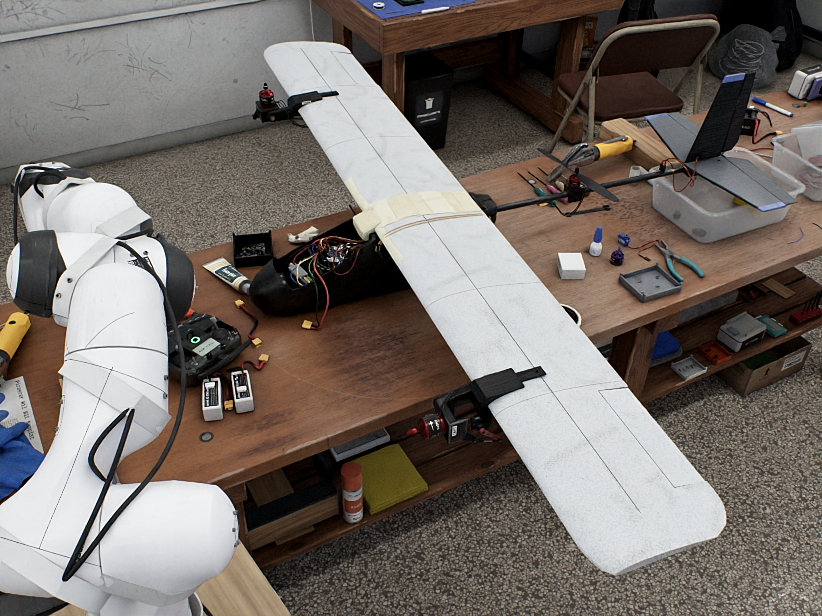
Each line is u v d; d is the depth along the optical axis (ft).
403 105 10.778
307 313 5.560
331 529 6.154
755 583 6.718
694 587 6.680
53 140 11.261
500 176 6.997
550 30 14.359
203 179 11.451
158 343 3.025
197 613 3.325
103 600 2.800
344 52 7.432
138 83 11.388
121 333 2.928
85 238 3.278
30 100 10.823
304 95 6.620
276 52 7.254
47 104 10.956
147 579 2.757
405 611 6.474
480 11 10.165
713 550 6.953
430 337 5.393
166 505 2.777
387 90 10.764
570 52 11.742
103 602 2.806
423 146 6.233
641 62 9.596
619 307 5.666
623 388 4.409
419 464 6.668
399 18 9.787
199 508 2.796
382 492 6.333
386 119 6.473
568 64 11.859
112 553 2.711
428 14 9.905
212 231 10.475
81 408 2.844
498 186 6.871
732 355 7.717
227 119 12.339
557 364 4.442
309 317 5.528
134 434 2.893
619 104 9.977
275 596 3.934
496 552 6.902
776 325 7.995
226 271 5.813
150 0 10.849
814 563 6.872
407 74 12.077
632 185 6.913
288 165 11.788
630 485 3.839
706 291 5.832
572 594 6.613
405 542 6.962
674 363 7.560
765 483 7.512
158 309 3.079
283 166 11.764
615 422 4.160
